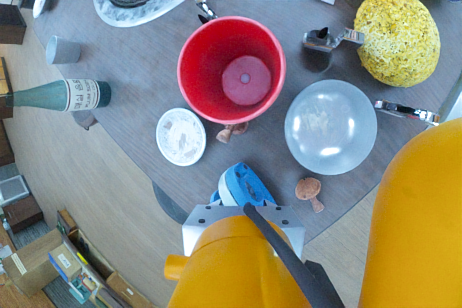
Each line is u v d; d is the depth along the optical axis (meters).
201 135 0.275
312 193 0.226
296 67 0.225
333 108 0.216
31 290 1.610
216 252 0.083
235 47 0.210
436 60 0.106
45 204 2.536
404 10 0.099
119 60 0.313
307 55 0.216
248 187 0.265
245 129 0.261
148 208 1.411
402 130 0.194
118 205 1.554
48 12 0.377
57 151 1.806
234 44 0.203
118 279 1.919
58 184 2.015
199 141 0.284
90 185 1.660
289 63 0.226
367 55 0.151
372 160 0.218
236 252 0.079
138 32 0.285
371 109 0.161
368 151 0.171
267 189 0.279
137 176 1.361
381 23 0.118
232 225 0.107
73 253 1.796
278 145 0.258
